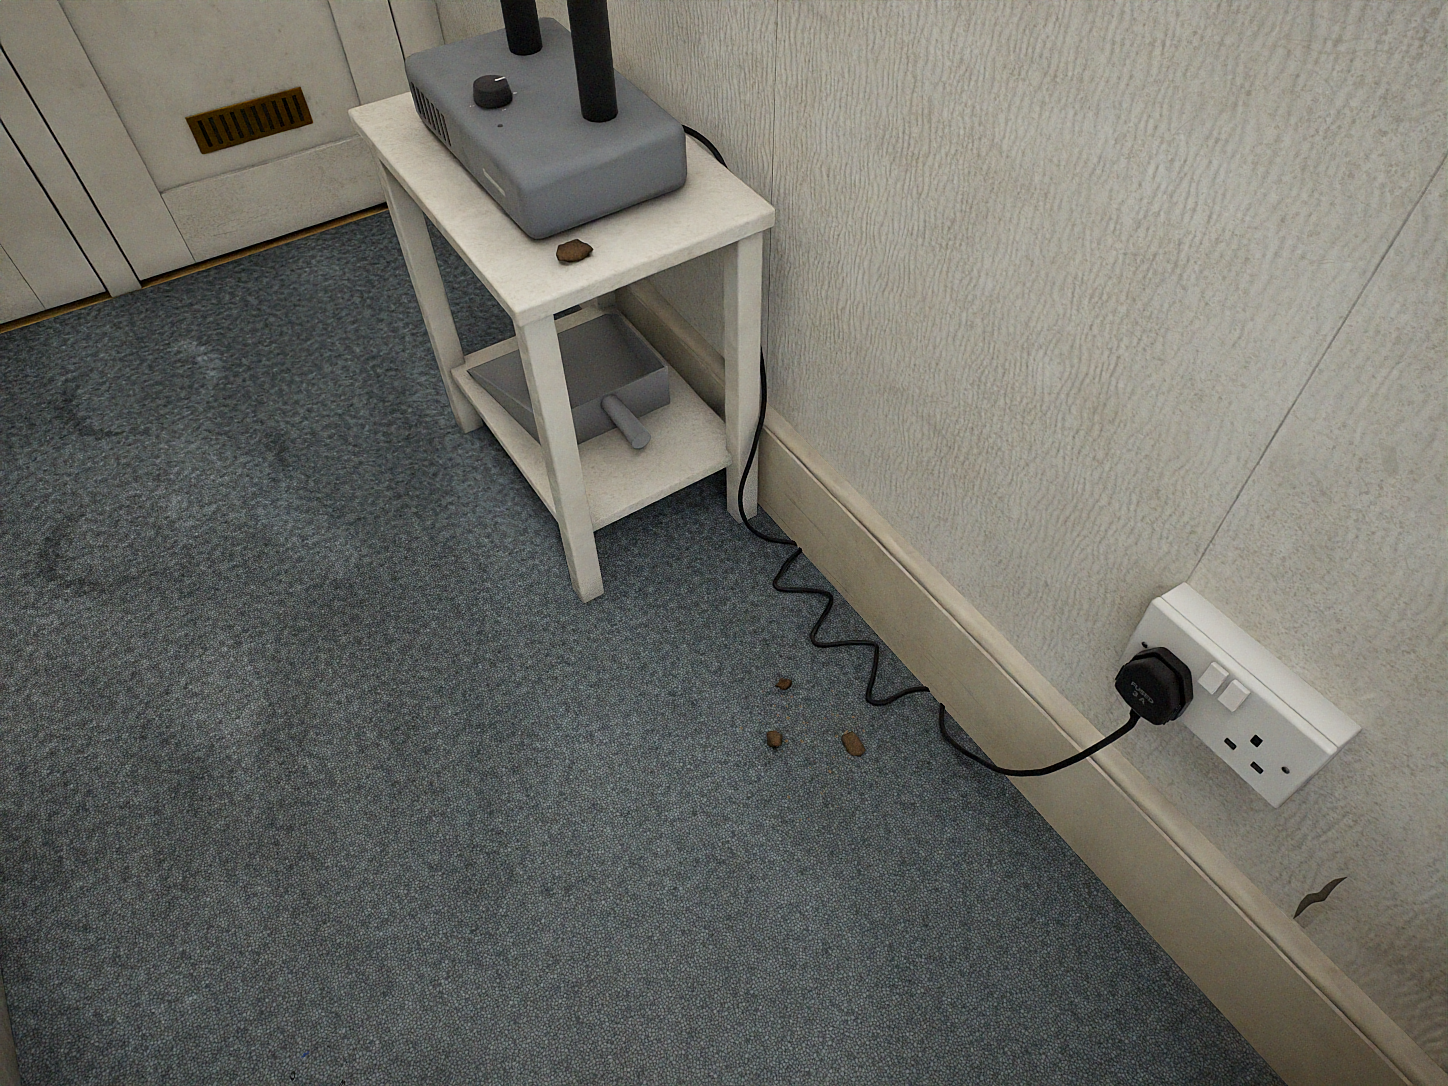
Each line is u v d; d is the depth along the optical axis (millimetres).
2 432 1395
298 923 971
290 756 1081
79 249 1510
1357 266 527
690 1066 888
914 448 957
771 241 1014
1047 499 822
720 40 934
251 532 1279
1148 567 757
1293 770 677
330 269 1626
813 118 864
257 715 1113
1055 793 987
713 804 1041
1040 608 898
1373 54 479
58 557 1257
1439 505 547
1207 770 805
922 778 1057
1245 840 804
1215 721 720
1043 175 676
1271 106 528
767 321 1096
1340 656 645
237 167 1562
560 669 1146
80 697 1131
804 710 1109
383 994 929
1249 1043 899
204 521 1292
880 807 1037
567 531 1096
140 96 1432
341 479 1336
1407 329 520
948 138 736
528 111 911
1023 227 711
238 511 1302
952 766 1065
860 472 1068
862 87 793
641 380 1198
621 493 1160
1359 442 569
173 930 969
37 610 1206
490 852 1011
